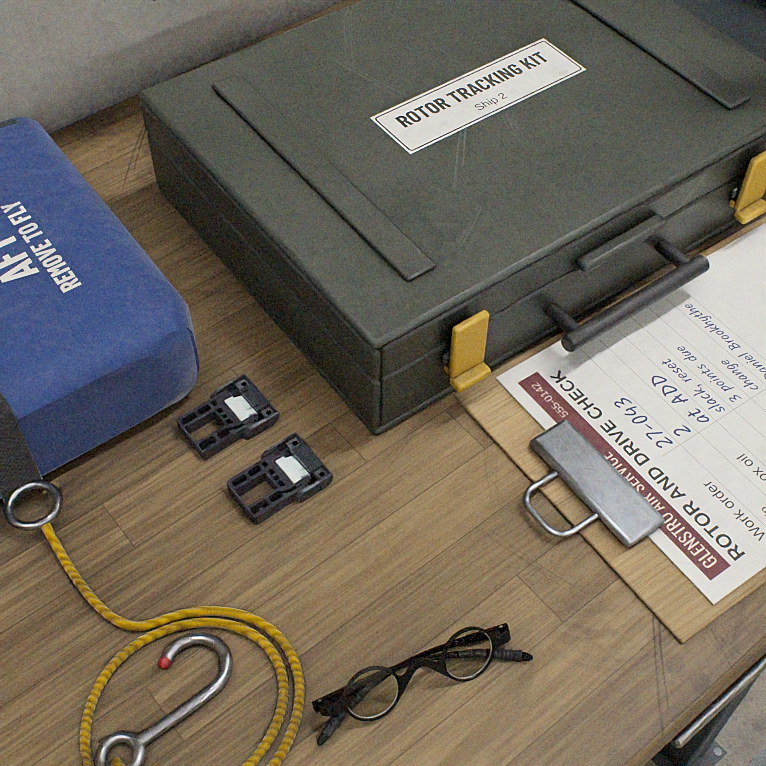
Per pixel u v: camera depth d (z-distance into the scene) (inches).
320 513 28.12
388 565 27.21
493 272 27.93
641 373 30.73
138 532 27.75
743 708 62.20
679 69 32.93
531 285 29.15
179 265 33.52
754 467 28.80
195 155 30.82
